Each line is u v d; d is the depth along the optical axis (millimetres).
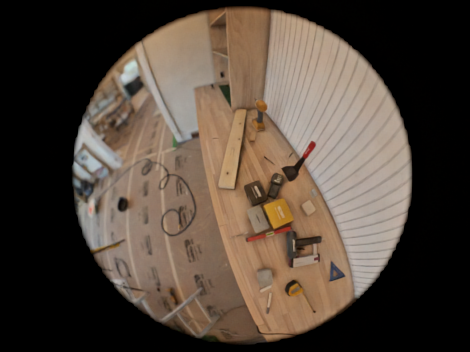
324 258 460
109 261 902
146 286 885
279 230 515
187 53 896
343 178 453
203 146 812
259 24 365
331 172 523
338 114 375
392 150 186
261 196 602
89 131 860
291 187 662
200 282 1044
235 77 724
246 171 713
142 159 1897
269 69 679
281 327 266
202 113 1018
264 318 316
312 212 564
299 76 478
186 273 1087
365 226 341
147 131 2331
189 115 1722
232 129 838
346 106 320
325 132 486
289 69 513
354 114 301
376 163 268
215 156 768
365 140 294
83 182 1219
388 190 224
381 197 260
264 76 766
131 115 2933
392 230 185
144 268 1029
